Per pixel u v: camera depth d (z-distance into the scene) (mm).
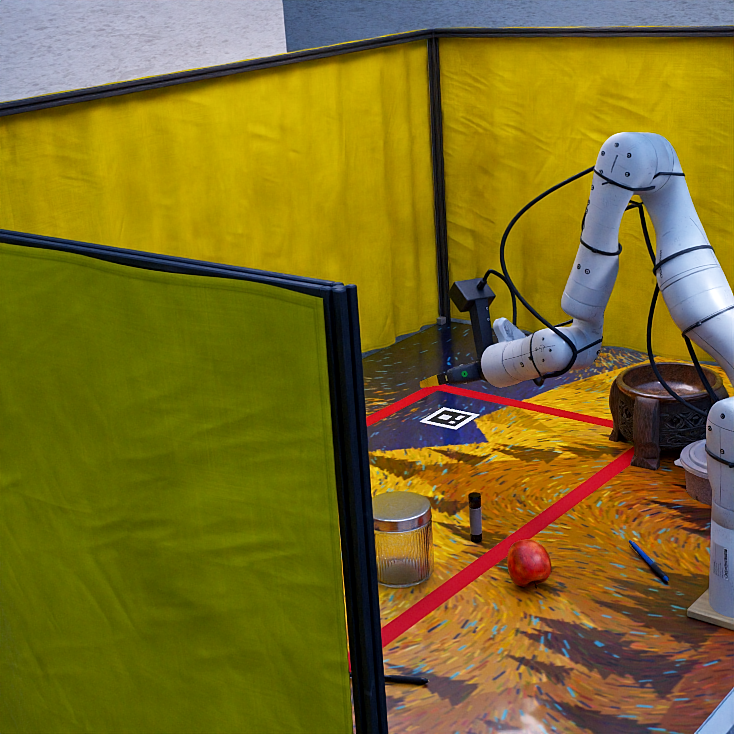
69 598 1208
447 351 3058
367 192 2985
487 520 2184
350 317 908
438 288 3275
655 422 2307
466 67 3046
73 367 1103
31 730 1334
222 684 1094
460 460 2434
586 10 3468
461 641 1823
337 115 2846
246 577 1037
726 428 1722
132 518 1111
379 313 3087
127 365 1041
